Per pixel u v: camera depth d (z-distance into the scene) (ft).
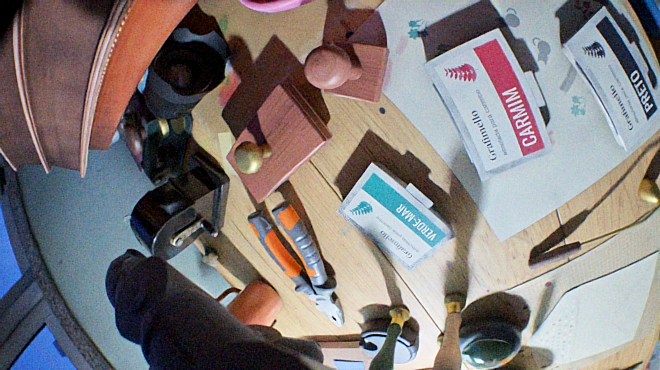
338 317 1.002
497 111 0.391
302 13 0.454
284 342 0.239
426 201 0.576
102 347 0.713
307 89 0.580
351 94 0.495
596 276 0.464
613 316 0.465
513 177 0.482
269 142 0.617
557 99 0.336
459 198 0.578
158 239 0.673
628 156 0.281
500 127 0.405
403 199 0.596
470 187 0.547
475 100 0.400
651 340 0.367
